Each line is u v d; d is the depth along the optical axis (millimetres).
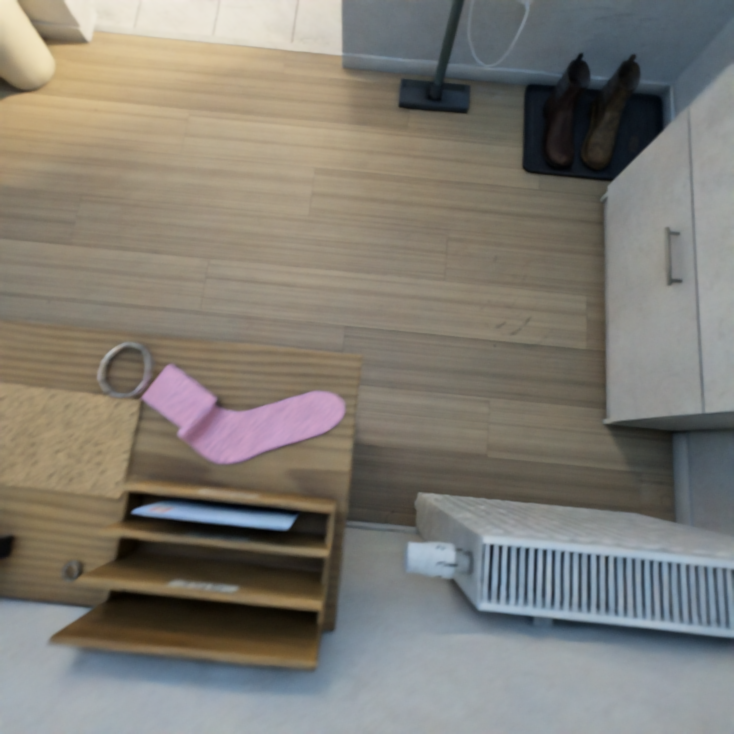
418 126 1630
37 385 610
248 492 555
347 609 648
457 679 477
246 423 600
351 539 1139
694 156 1110
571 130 1551
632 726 426
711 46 1450
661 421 1207
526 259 1534
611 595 618
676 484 1382
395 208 1564
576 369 1461
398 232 1547
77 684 401
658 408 1146
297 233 1541
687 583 646
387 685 451
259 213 1554
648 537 765
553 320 1493
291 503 513
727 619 634
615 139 1563
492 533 658
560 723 417
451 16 1294
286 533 549
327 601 562
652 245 1237
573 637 628
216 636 447
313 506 512
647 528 876
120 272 1505
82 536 573
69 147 1594
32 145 1594
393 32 1523
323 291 1501
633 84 1495
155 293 1492
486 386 1446
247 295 1495
